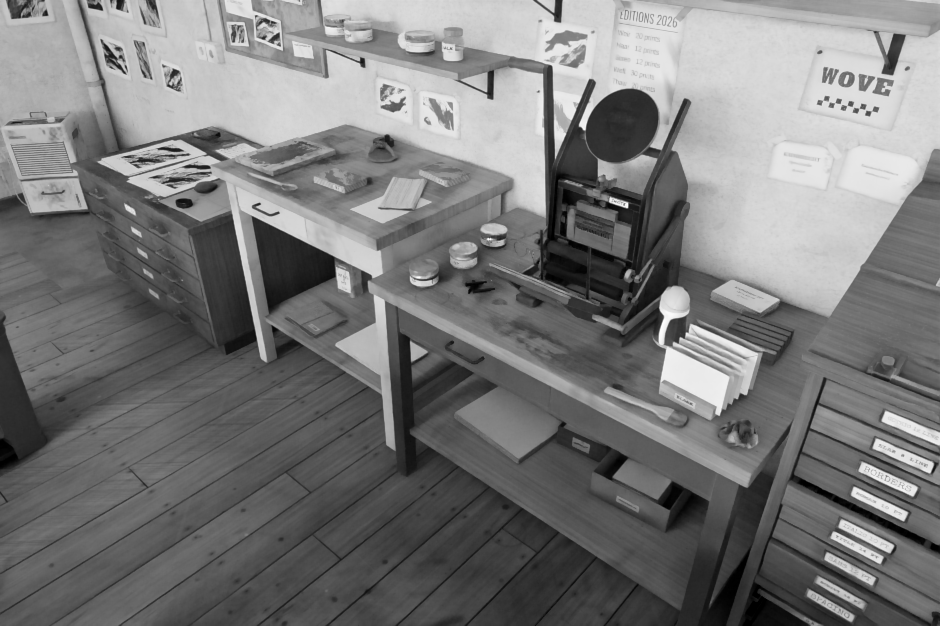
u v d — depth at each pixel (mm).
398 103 2649
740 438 1429
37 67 4131
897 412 1237
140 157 3229
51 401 2745
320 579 2062
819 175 1735
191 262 2736
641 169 2067
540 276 1788
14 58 4029
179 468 2439
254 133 3430
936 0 1444
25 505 2298
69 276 3562
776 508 1491
